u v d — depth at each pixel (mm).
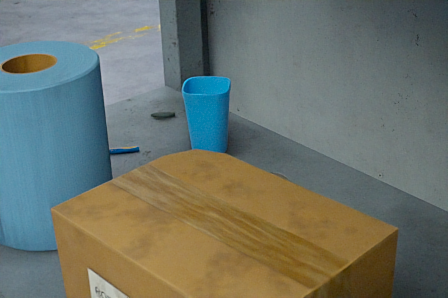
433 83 980
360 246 615
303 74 1168
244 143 1100
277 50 1197
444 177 1015
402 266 823
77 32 2198
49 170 826
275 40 1193
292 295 562
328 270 587
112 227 652
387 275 649
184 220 658
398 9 986
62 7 2438
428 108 1000
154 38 2123
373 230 636
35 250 868
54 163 825
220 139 1047
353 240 623
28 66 881
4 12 2418
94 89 840
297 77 1180
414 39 981
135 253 617
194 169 741
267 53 1218
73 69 827
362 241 622
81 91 818
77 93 814
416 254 841
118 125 1168
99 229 650
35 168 821
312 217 657
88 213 674
